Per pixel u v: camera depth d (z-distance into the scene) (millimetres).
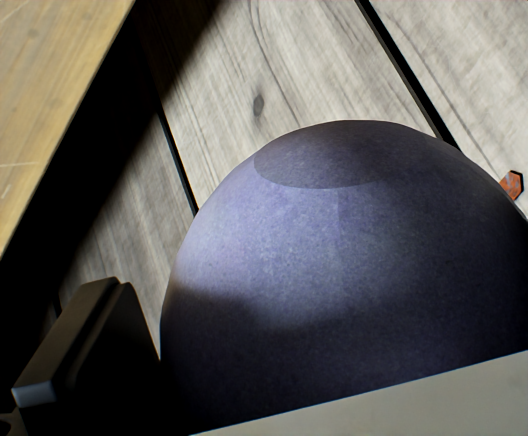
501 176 342
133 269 532
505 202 146
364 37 415
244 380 130
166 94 539
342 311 128
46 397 117
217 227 140
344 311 128
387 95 397
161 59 551
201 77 513
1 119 447
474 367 83
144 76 565
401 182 136
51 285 608
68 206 610
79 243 589
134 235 538
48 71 440
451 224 135
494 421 69
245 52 484
